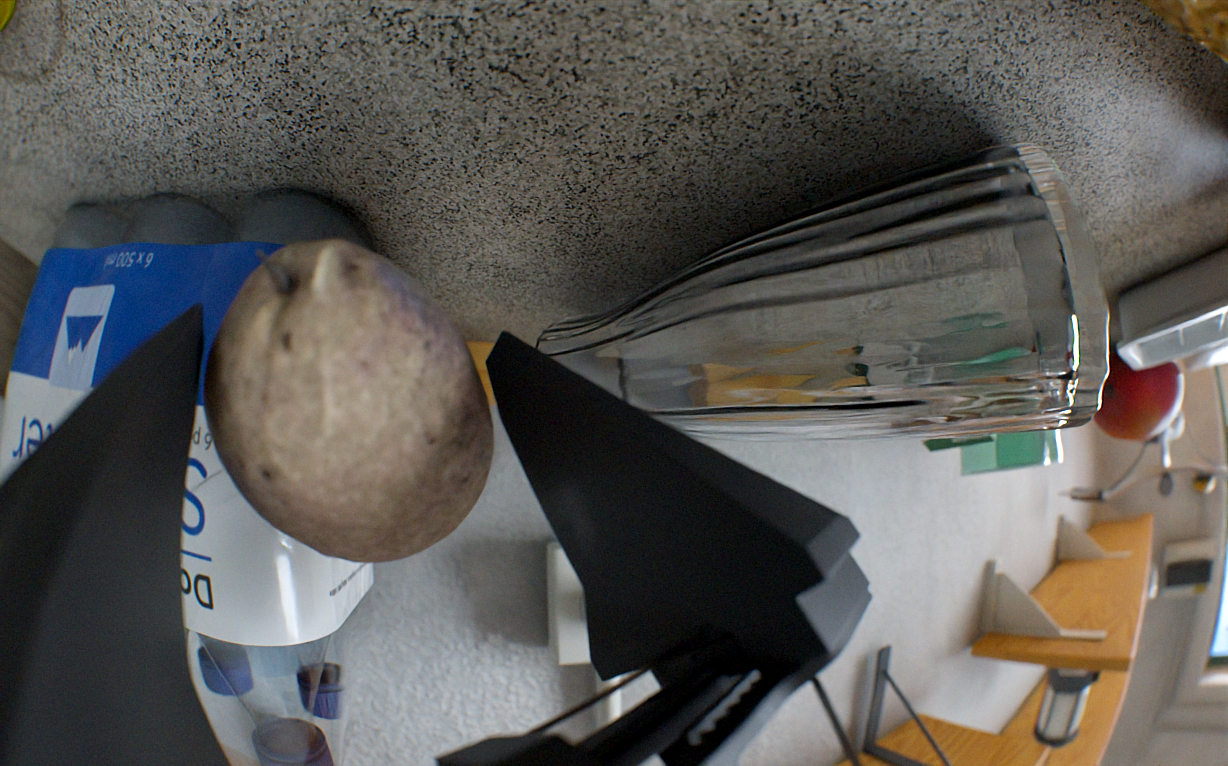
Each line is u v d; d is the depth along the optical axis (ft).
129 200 0.178
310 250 0.167
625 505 0.237
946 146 0.276
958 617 1.506
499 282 0.581
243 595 0.216
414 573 0.796
